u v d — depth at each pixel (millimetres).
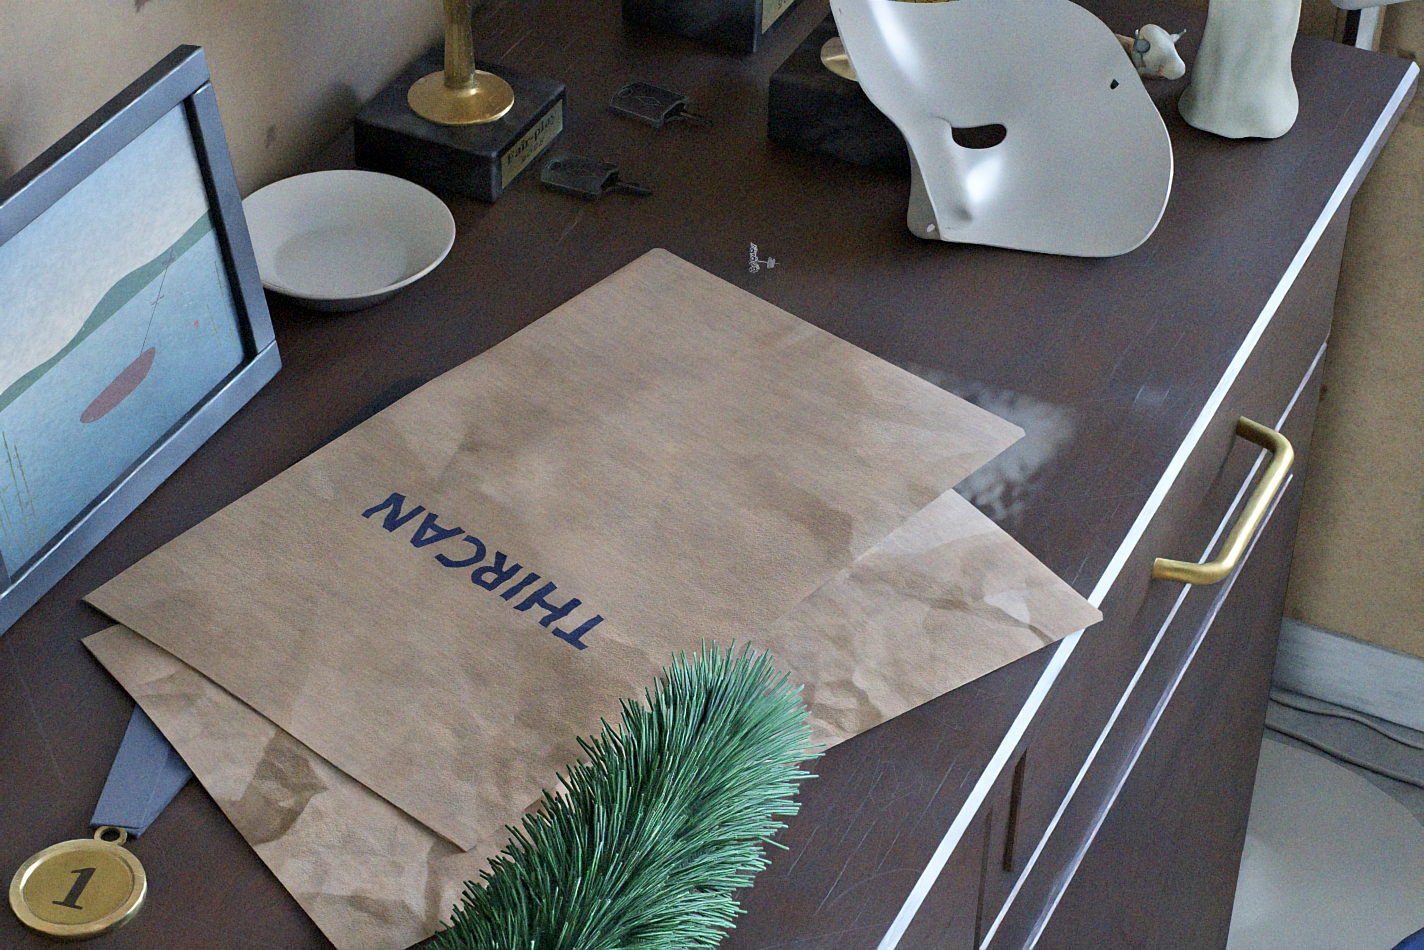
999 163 1559
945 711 1271
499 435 1402
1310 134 1625
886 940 1171
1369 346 2379
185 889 1184
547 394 1430
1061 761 1427
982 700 1276
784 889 1190
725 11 1669
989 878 1378
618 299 1492
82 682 1274
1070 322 1488
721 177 1582
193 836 1206
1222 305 1501
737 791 1122
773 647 1298
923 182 1516
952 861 1219
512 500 1364
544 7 1713
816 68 1592
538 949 1067
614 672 1282
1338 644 2537
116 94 1428
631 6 1694
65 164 1285
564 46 1681
